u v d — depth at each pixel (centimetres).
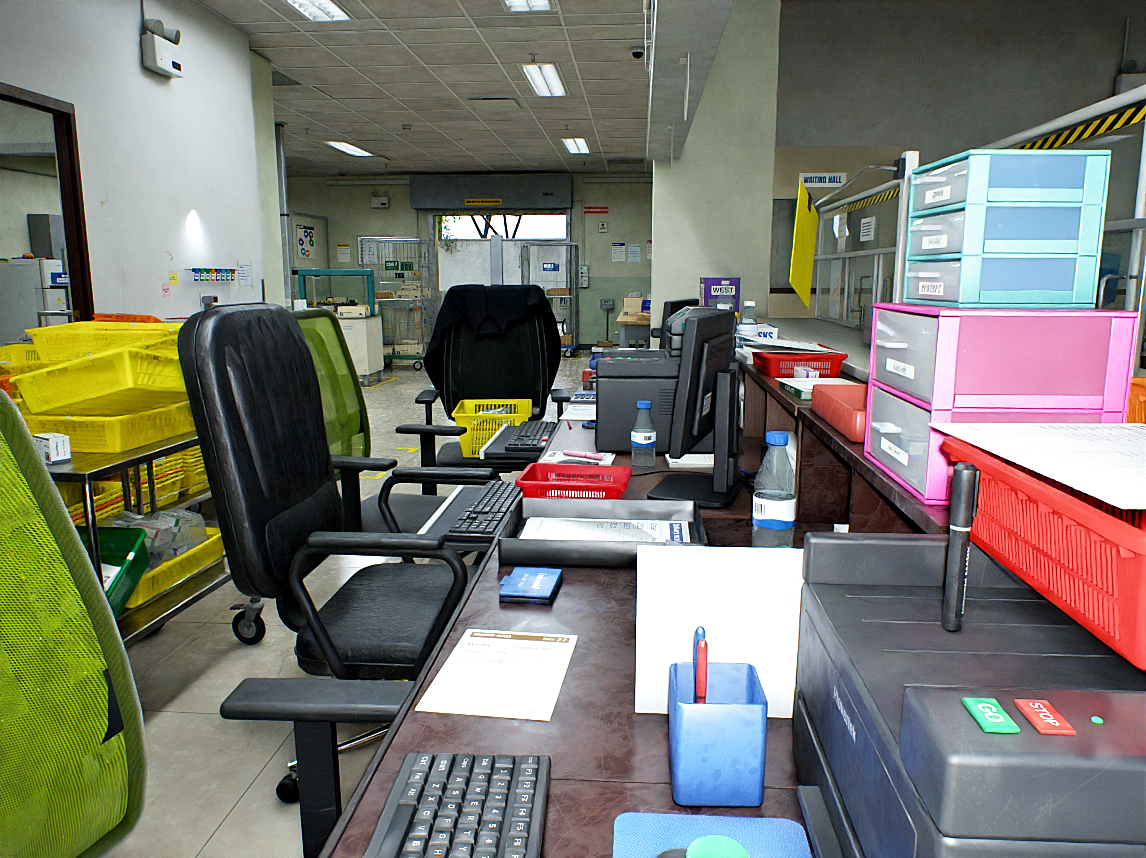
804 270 173.0
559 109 837.6
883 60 548.2
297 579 168.0
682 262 435.1
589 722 86.7
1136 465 61.9
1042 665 59.2
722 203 428.3
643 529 149.2
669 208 430.6
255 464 176.2
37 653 91.0
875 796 52.0
